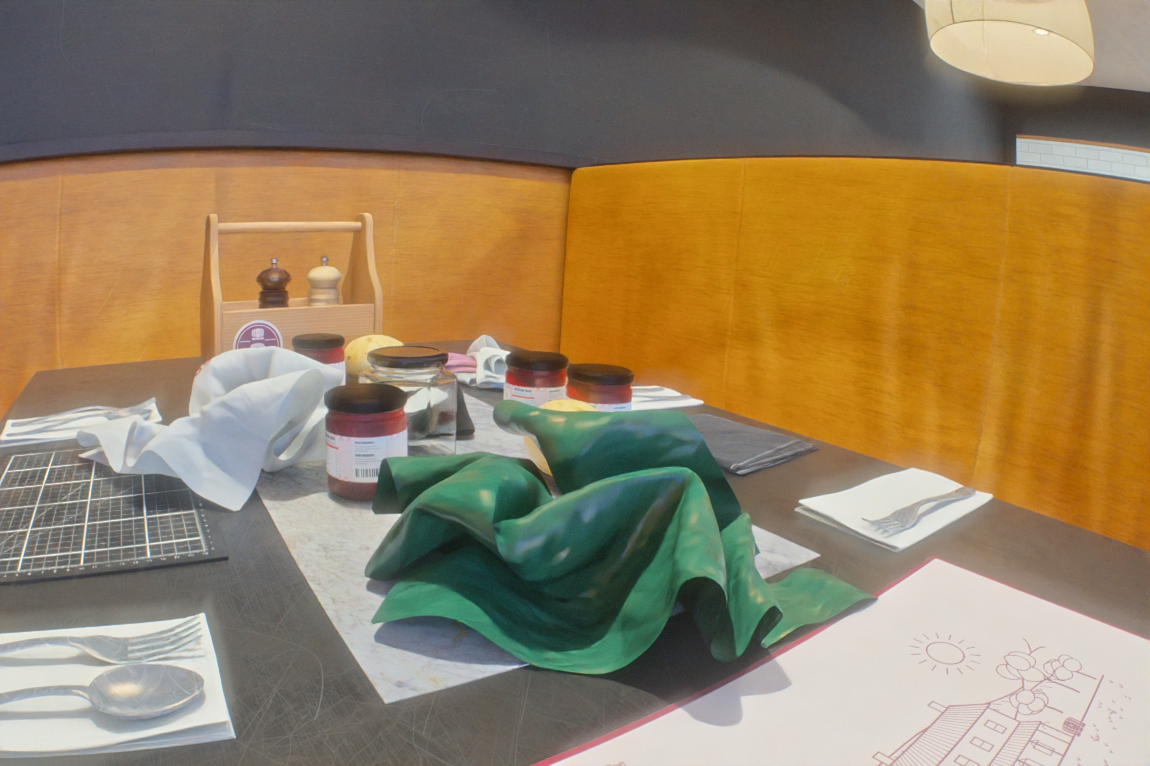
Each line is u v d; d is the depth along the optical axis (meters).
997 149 3.887
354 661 0.310
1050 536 0.482
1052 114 3.594
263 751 0.234
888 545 0.471
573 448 0.395
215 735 0.235
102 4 1.128
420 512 0.357
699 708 0.290
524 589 0.385
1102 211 0.762
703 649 0.342
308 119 1.544
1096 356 0.803
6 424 0.582
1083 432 0.833
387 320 1.691
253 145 1.359
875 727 0.267
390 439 0.508
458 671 0.311
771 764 0.249
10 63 1.026
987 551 0.459
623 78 2.046
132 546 0.384
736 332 1.438
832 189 1.201
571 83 1.946
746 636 0.304
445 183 1.696
